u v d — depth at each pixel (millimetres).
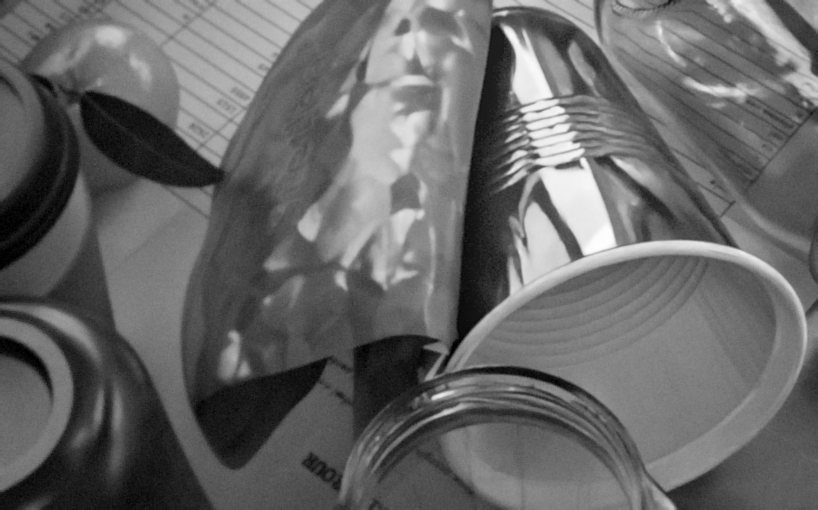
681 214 403
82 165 476
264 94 461
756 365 436
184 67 531
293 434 453
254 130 456
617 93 449
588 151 416
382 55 423
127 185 502
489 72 448
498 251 398
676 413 450
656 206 402
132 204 498
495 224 405
